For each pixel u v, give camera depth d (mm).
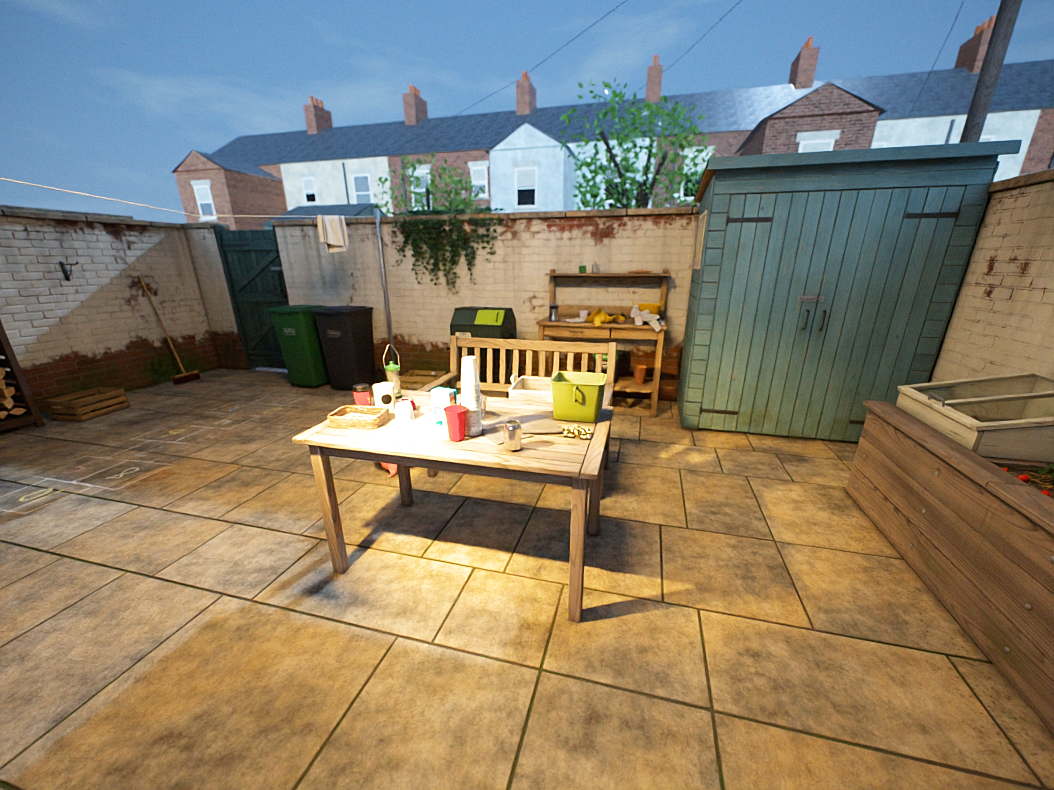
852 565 2112
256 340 5823
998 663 1567
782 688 1507
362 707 1447
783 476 2985
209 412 4297
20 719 1413
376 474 3035
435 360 5181
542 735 1359
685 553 2204
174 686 1521
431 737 1355
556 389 1931
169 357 5441
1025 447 1875
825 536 2336
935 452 1947
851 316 3193
